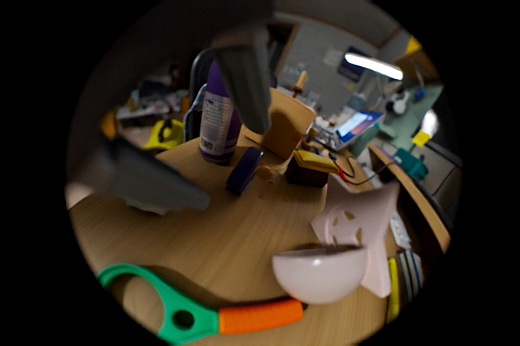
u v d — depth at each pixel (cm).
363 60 32.4
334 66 145.3
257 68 5.6
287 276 5.6
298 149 31.0
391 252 13.7
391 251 13.9
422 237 17.5
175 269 6.4
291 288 5.3
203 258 8.0
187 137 27.7
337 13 79.9
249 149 14.2
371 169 43.6
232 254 9.1
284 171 21.2
